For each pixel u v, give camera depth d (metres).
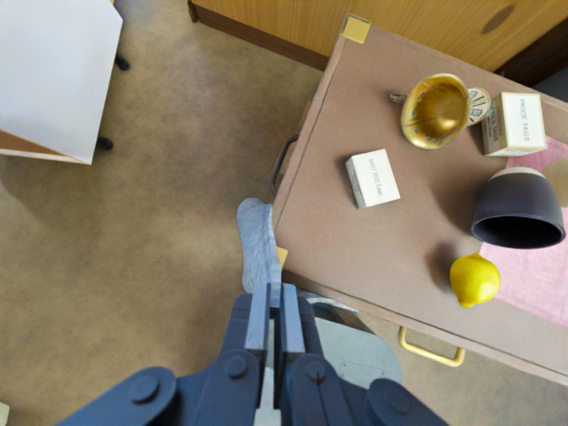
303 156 0.327
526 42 0.648
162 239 0.896
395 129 0.342
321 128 0.334
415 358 0.912
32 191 0.883
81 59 0.719
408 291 0.314
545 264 0.333
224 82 0.995
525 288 0.326
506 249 0.331
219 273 0.896
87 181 0.902
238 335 0.070
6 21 0.522
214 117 0.973
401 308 0.311
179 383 0.054
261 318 0.073
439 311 0.314
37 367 0.812
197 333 0.864
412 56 0.360
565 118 0.367
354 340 0.616
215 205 0.928
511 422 0.909
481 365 0.928
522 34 0.633
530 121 0.320
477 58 0.736
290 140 0.515
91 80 0.764
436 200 0.333
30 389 0.802
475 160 0.346
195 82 0.985
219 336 0.868
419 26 0.707
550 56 0.751
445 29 0.689
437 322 0.312
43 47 0.606
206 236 0.910
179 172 0.933
